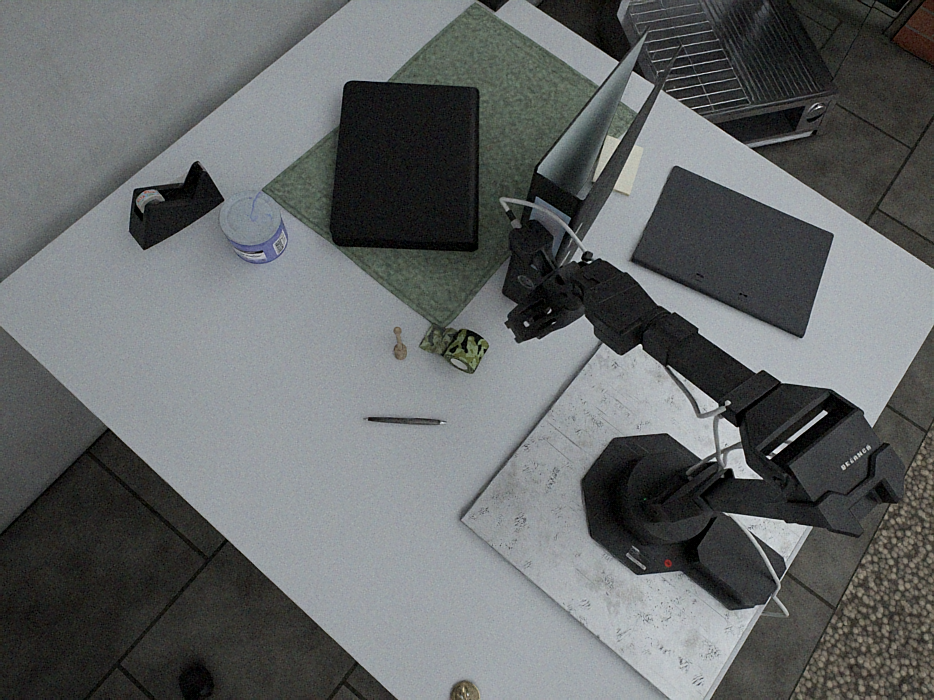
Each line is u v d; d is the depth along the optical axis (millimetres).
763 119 2122
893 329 1106
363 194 1094
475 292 1080
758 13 2147
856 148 2161
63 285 1047
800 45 2087
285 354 1029
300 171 1141
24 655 1517
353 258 1089
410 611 911
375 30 1264
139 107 1145
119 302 1043
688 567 931
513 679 889
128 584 1581
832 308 1113
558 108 1220
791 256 1138
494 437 1003
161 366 1011
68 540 1607
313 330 1045
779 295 1106
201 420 986
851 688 1594
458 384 1028
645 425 1009
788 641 1623
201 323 1039
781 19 2136
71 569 1585
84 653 1525
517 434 1006
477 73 1237
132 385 998
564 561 933
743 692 1577
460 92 1178
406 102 1164
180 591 1582
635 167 1180
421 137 1140
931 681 1610
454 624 908
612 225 1144
